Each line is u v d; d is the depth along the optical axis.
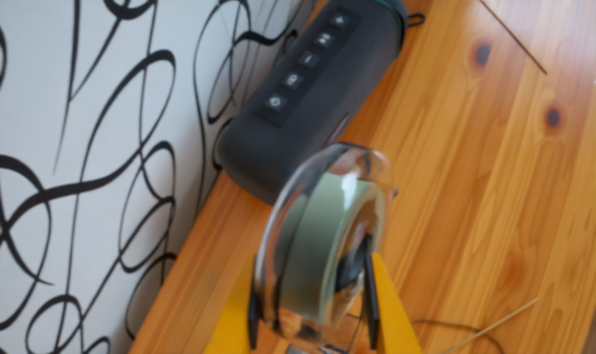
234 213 0.527
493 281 0.480
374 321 0.149
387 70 0.571
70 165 0.337
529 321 0.463
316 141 0.464
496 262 0.487
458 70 0.564
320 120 0.455
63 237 0.360
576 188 0.505
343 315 0.186
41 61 0.269
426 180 0.522
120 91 0.360
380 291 0.157
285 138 0.441
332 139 0.497
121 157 0.398
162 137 0.451
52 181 0.323
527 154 0.523
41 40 0.261
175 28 0.394
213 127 0.552
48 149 0.307
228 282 0.502
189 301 0.499
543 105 0.541
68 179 0.340
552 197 0.504
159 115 0.430
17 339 0.342
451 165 0.525
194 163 0.543
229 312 0.150
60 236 0.356
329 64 0.462
